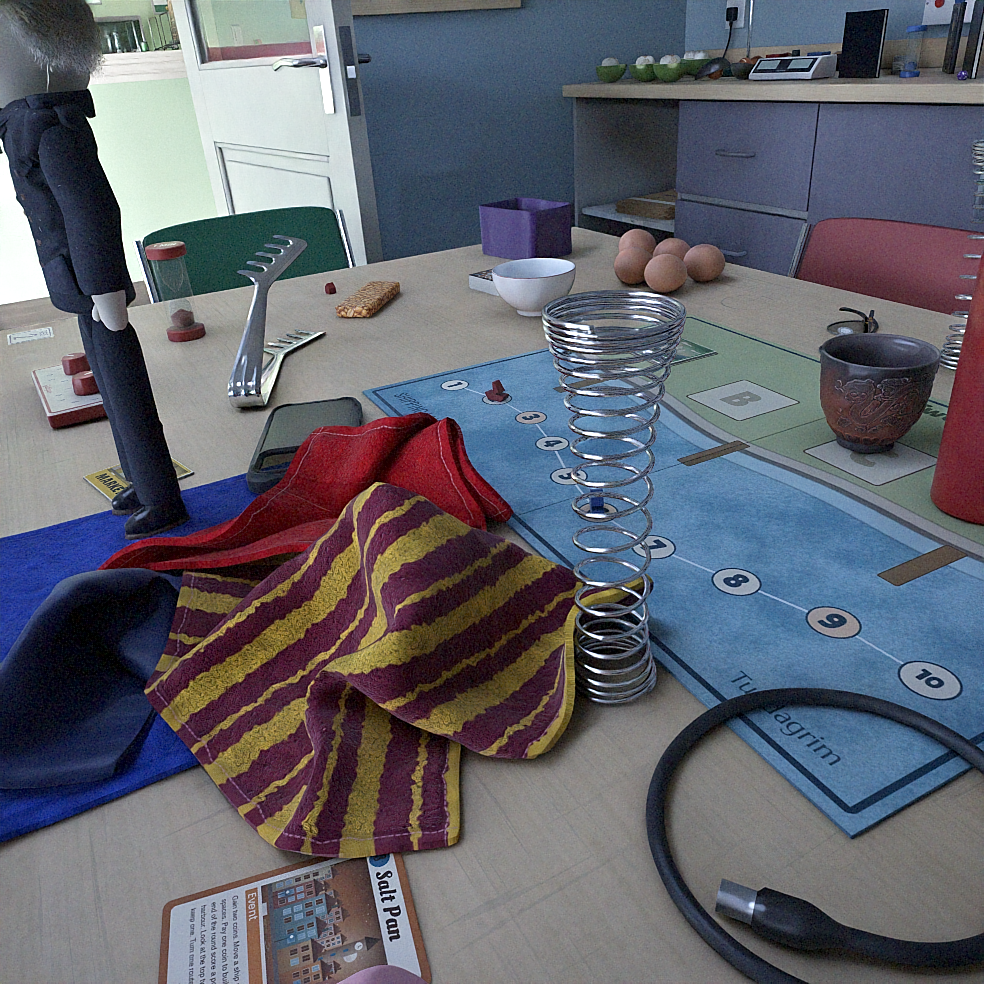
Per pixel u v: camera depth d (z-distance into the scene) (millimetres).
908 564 458
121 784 351
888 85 1753
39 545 536
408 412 701
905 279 1069
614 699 377
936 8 2117
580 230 1347
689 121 2318
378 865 311
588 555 487
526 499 552
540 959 276
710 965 271
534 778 344
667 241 1034
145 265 1414
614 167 2942
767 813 322
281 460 638
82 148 414
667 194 2851
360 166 1619
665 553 484
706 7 2812
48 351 936
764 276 1021
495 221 1190
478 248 1275
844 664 390
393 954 280
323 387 775
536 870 306
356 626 397
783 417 642
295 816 319
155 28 5370
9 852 329
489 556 406
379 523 377
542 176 2869
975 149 642
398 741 358
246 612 393
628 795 334
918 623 413
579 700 384
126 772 357
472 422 673
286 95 1757
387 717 367
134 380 494
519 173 2822
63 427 728
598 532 509
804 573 457
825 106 1928
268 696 379
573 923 287
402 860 313
